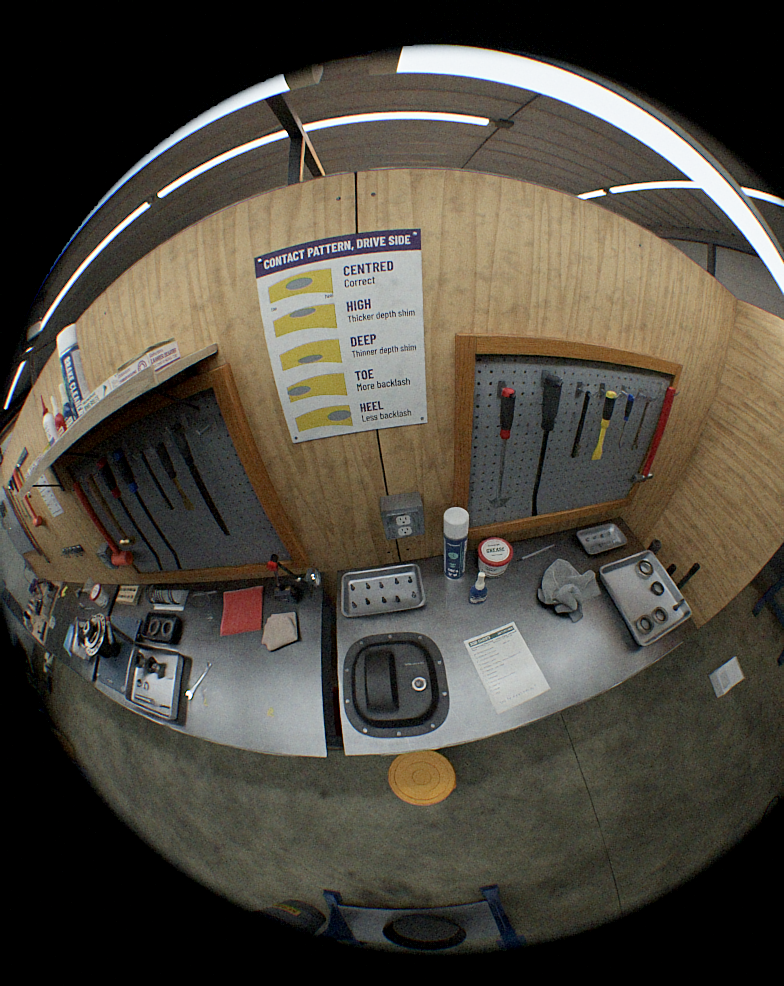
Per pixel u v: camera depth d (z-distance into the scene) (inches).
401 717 19.78
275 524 25.20
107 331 7.93
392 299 16.19
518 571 33.15
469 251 14.64
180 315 11.50
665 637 23.94
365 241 12.87
